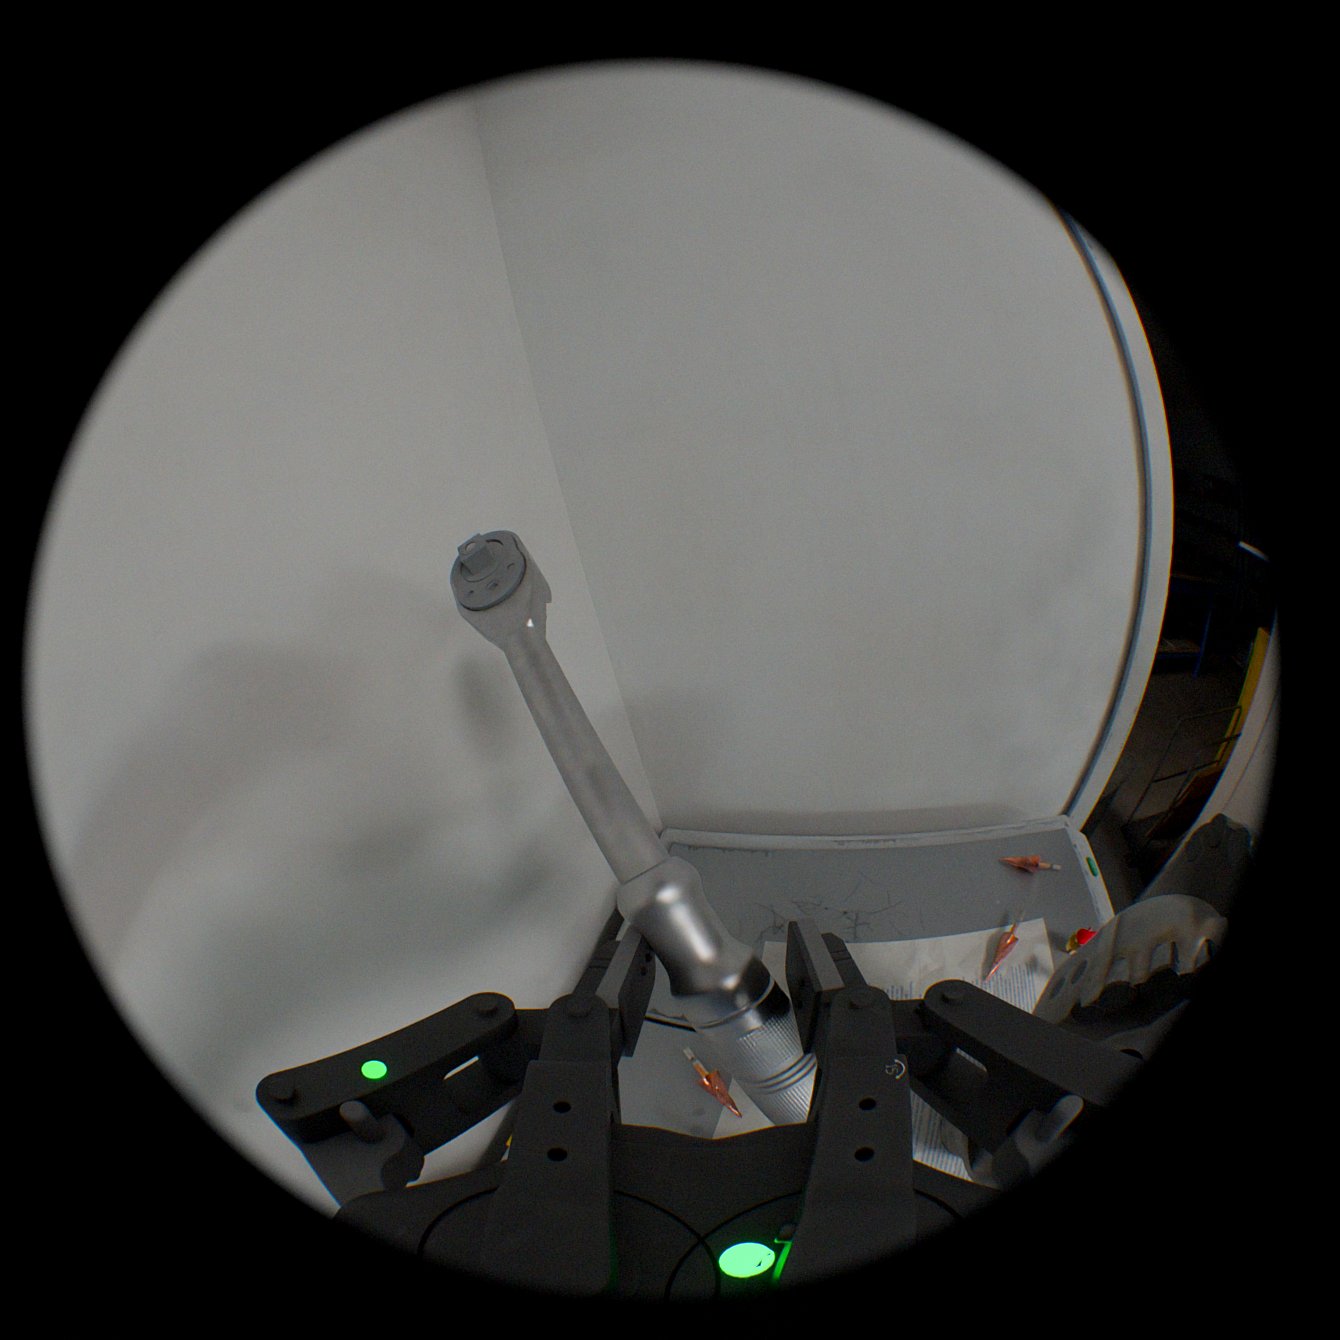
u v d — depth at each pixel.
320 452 0.151
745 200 0.156
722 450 0.332
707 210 0.176
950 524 0.285
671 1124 0.172
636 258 0.231
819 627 0.391
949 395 0.219
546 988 0.321
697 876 0.095
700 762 0.542
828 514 0.330
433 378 0.221
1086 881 0.205
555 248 0.233
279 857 0.129
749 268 0.213
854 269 0.178
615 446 0.361
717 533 0.378
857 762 0.457
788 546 0.361
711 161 0.123
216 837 0.095
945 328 0.179
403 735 0.227
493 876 0.289
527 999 0.292
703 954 0.080
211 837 0.092
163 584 0.072
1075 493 0.196
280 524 0.137
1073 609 0.253
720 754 0.523
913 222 0.108
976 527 0.273
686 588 0.421
